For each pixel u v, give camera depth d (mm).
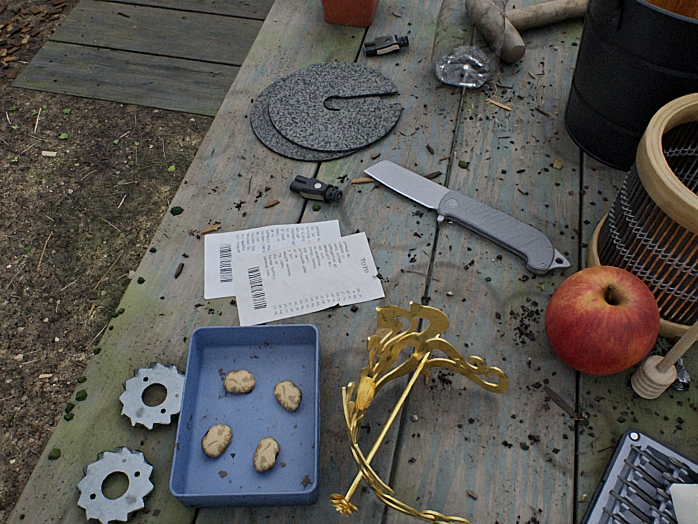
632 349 371
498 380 418
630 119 480
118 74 1832
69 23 1983
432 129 559
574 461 396
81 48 1906
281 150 543
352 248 481
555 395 410
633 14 419
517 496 375
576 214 500
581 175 533
